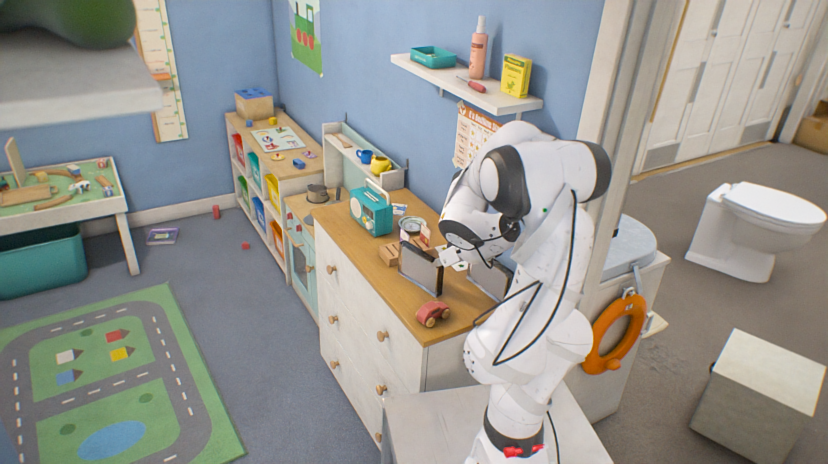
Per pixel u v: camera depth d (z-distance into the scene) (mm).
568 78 1352
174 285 2859
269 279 2936
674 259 3265
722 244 3166
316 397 2269
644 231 1958
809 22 4463
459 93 1499
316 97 2849
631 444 2137
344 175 2692
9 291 2685
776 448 2017
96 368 2348
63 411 2153
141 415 2151
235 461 2003
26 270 2674
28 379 2282
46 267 2717
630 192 3997
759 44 4264
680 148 4391
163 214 3366
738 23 4030
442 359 1527
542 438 1122
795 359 2126
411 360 1543
